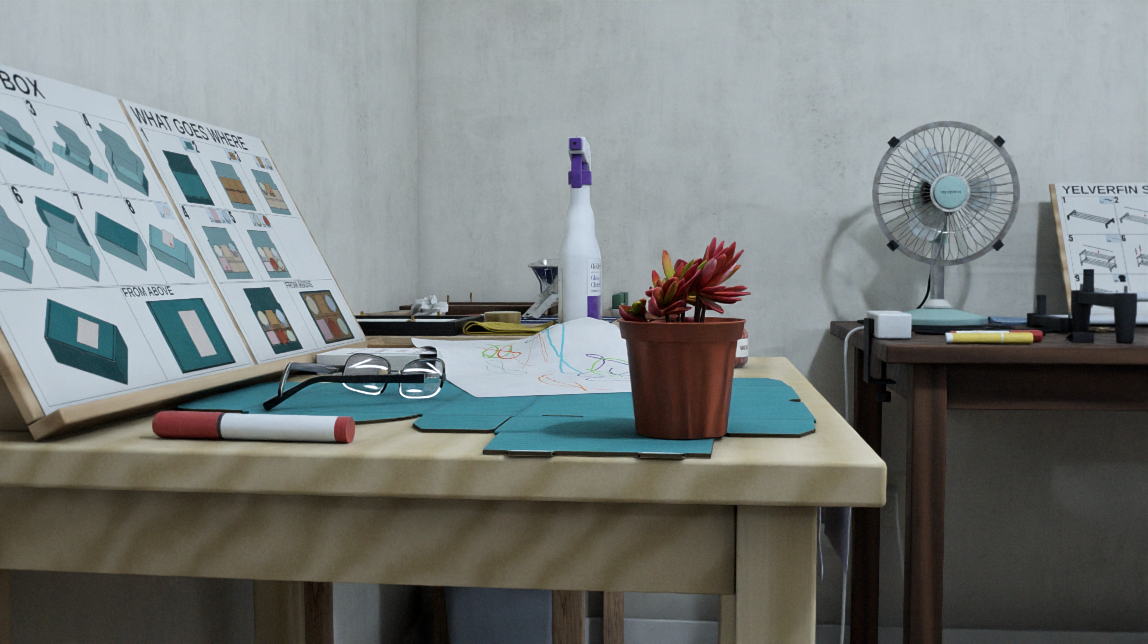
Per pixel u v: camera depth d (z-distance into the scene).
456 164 2.361
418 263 2.376
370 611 2.033
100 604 1.109
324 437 0.698
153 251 0.969
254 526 0.738
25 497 0.756
